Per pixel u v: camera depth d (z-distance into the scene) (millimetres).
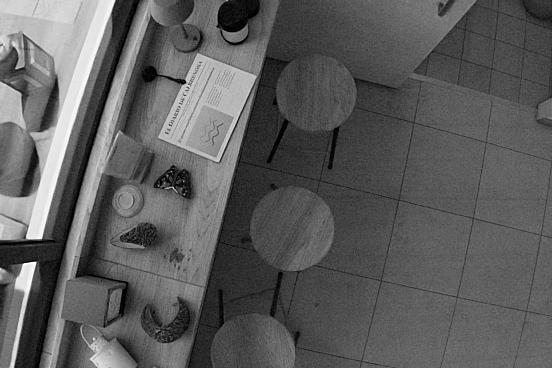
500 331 2202
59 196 1266
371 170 2297
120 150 1050
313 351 2185
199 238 1208
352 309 2212
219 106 1246
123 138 1040
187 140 1233
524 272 2241
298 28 1919
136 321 1178
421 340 2195
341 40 1933
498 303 2220
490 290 2228
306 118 1559
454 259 2247
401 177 2294
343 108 1564
